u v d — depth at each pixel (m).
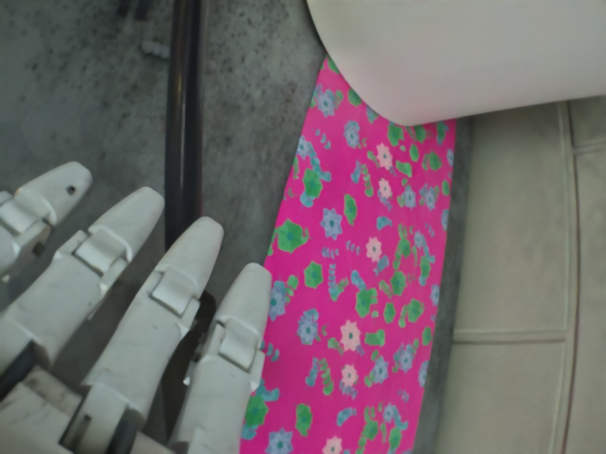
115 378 0.075
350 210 0.343
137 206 0.121
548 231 0.424
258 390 0.262
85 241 0.099
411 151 0.419
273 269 0.282
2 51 0.175
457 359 0.436
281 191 0.297
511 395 0.379
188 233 0.131
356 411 0.321
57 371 0.182
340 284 0.325
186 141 0.181
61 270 0.086
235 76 0.280
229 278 0.260
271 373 0.270
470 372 0.420
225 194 0.265
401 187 0.398
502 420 0.374
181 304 0.107
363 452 0.321
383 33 0.307
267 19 0.307
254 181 0.282
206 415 0.084
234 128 0.275
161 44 0.243
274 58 0.307
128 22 0.228
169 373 0.186
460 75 0.306
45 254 0.187
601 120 0.423
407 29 0.294
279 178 0.297
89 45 0.210
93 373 0.074
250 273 0.135
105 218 0.110
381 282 0.360
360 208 0.352
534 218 0.441
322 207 0.321
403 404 0.364
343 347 0.319
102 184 0.211
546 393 0.356
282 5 0.320
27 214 0.090
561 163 0.442
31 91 0.186
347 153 0.349
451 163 0.477
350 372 0.321
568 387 0.346
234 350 0.107
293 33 0.325
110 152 0.216
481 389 0.403
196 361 0.103
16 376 0.057
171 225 0.184
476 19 0.261
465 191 0.497
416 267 0.400
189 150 0.182
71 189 0.105
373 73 0.339
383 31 0.306
